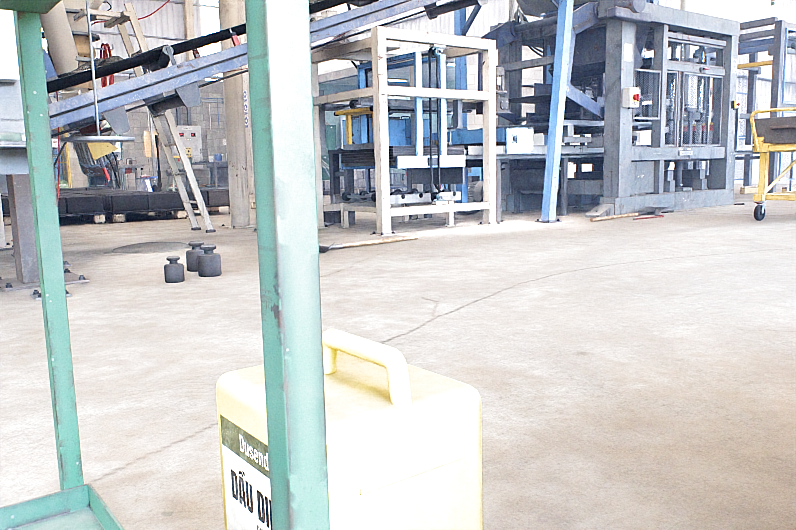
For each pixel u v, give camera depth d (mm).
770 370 1971
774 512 1184
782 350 2171
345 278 3781
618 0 7111
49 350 875
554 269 3918
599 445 1481
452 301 3075
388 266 4193
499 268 4006
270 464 386
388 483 774
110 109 4712
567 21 6830
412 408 797
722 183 8865
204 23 24696
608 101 7495
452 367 2076
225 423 917
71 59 6123
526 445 1490
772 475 1322
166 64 5121
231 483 923
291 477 371
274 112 343
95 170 6797
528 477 1338
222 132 17768
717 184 8919
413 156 6339
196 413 1736
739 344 2253
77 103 4585
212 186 17480
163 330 2650
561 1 6851
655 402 1734
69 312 3038
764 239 5097
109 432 1623
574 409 1699
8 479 1385
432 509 821
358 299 3174
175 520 1207
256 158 360
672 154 8109
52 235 861
